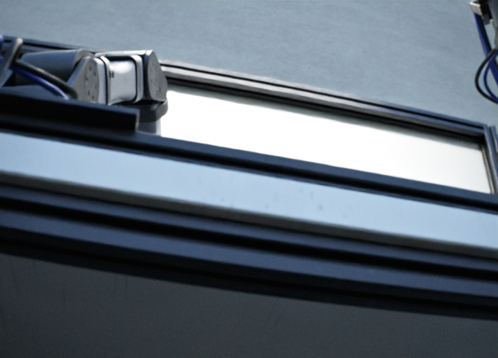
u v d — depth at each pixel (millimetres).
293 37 1941
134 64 762
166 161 421
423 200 465
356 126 1550
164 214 409
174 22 1866
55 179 395
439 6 2255
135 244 391
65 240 384
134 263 407
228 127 1460
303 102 1538
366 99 1557
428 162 1532
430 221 438
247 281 417
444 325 536
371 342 566
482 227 446
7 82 548
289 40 1928
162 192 406
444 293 418
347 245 424
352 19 2070
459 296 421
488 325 536
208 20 1904
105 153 415
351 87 1862
